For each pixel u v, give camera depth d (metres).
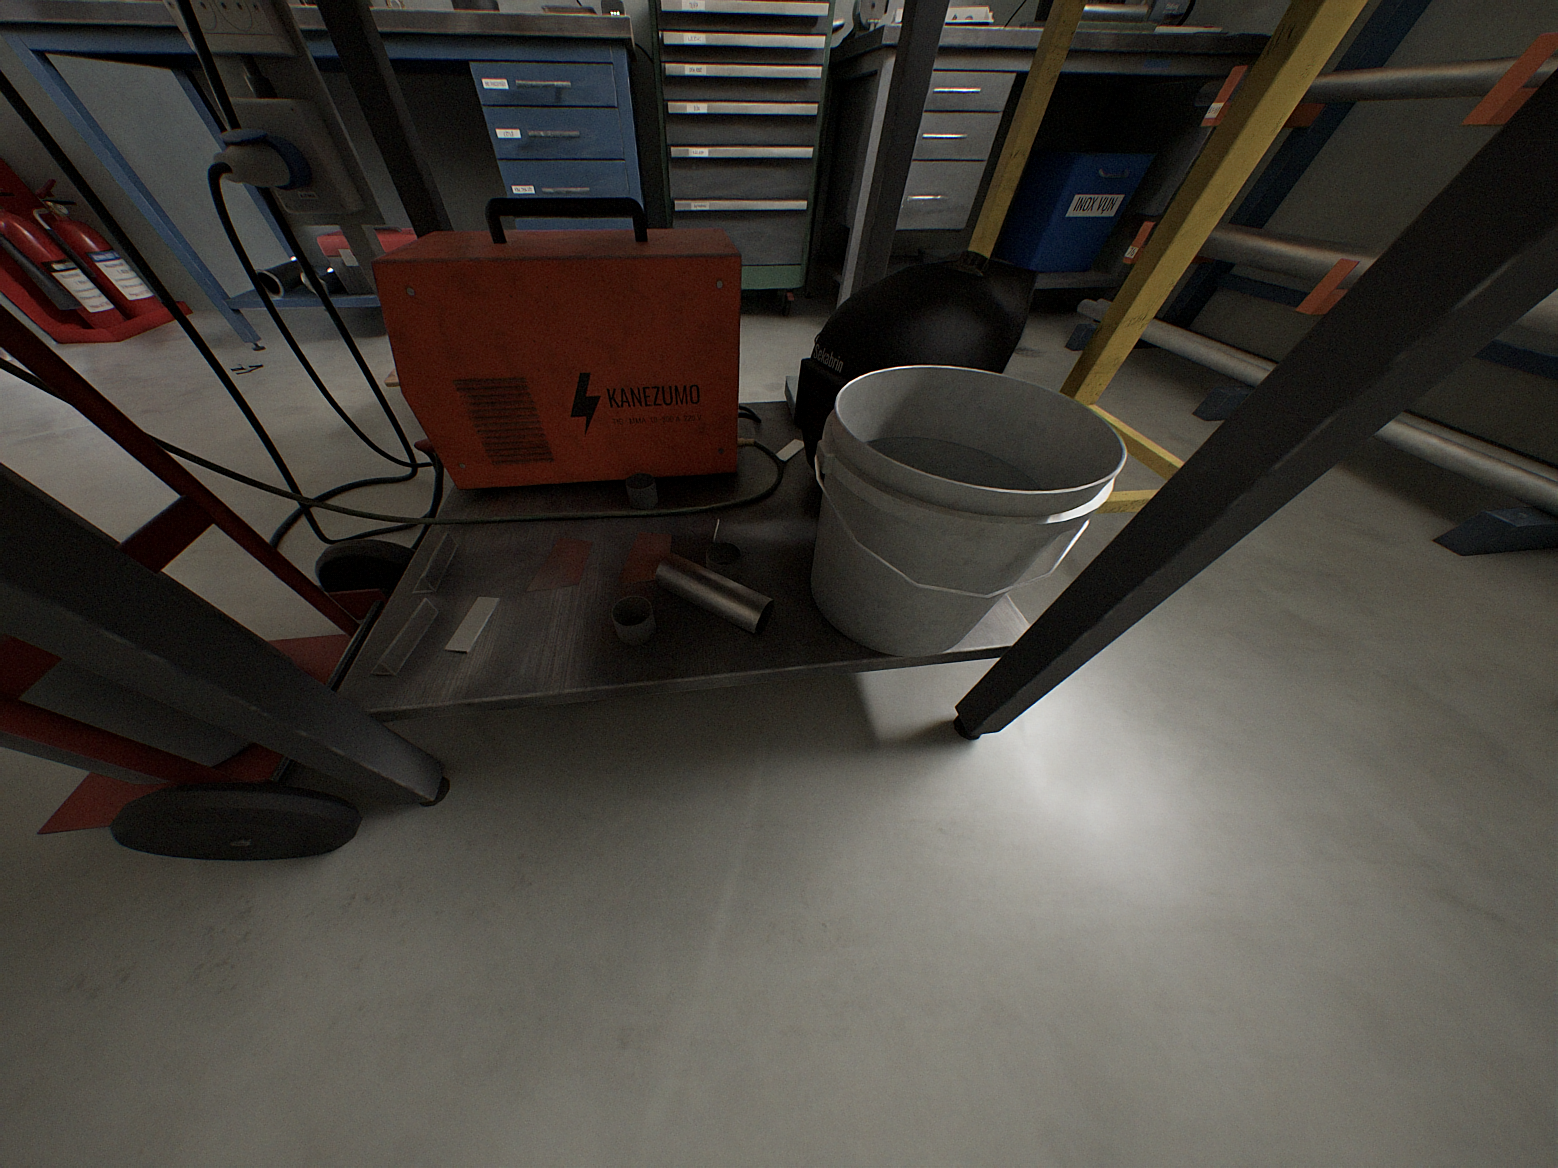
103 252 1.829
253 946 0.481
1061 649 0.450
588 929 0.493
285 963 0.472
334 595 0.675
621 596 0.579
